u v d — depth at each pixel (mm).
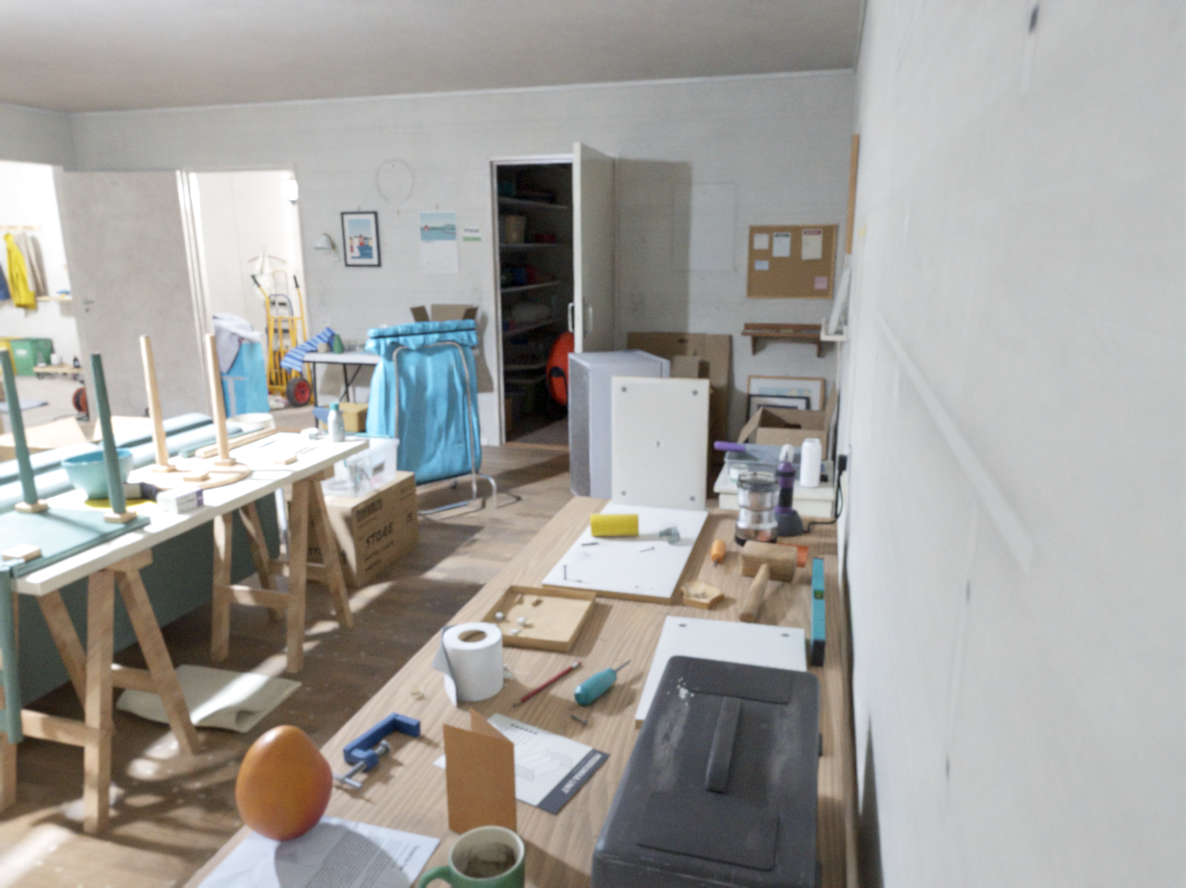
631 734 1234
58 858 2021
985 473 422
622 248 5517
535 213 7682
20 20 3763
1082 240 285
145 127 6295
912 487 735
